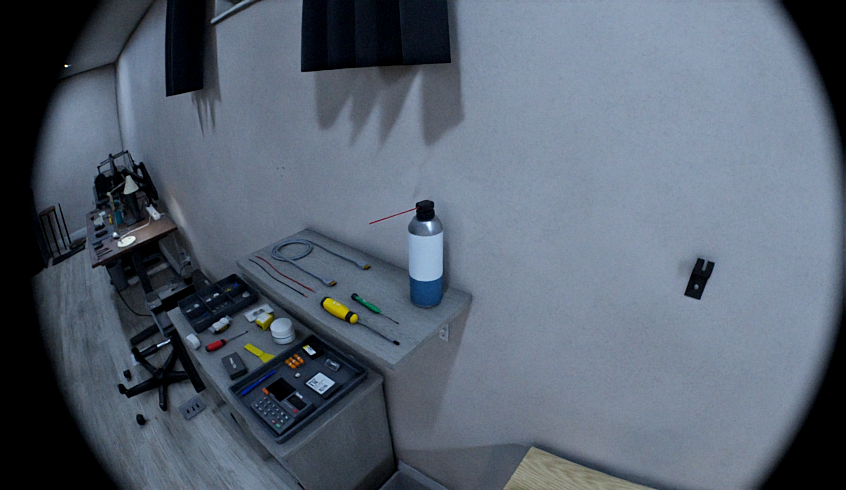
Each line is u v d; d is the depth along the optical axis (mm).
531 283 683
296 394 927
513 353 769
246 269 848
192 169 1628
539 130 571
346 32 580
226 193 1398
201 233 1851
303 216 1062
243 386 977
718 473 525
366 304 726
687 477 582
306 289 782
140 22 1877
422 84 667
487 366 830
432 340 911
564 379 712
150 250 3104
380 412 1146
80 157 3154
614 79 469
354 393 1015
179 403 1574
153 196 2256
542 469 743
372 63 567
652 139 467
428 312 722
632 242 540
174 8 960
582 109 516
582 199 569
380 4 533
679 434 575
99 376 1544
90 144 3255
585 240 589
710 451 532
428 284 708
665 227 498
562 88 522
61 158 2866
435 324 689
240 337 1195
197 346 1099
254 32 928
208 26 1109
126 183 1728
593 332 636
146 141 2353
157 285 2628
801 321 368
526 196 628
